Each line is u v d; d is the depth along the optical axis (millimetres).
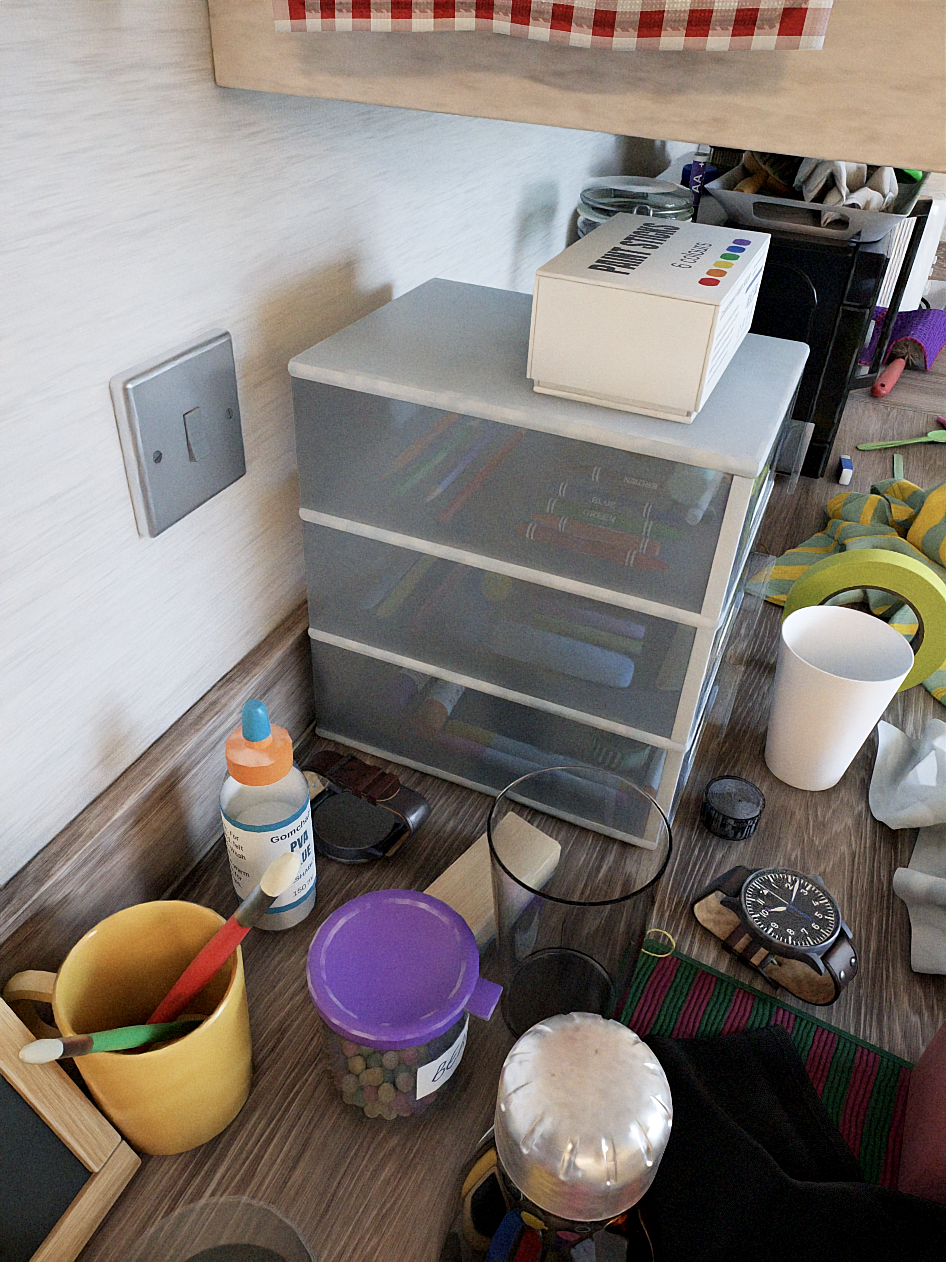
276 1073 479
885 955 555
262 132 483
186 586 531
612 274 448
